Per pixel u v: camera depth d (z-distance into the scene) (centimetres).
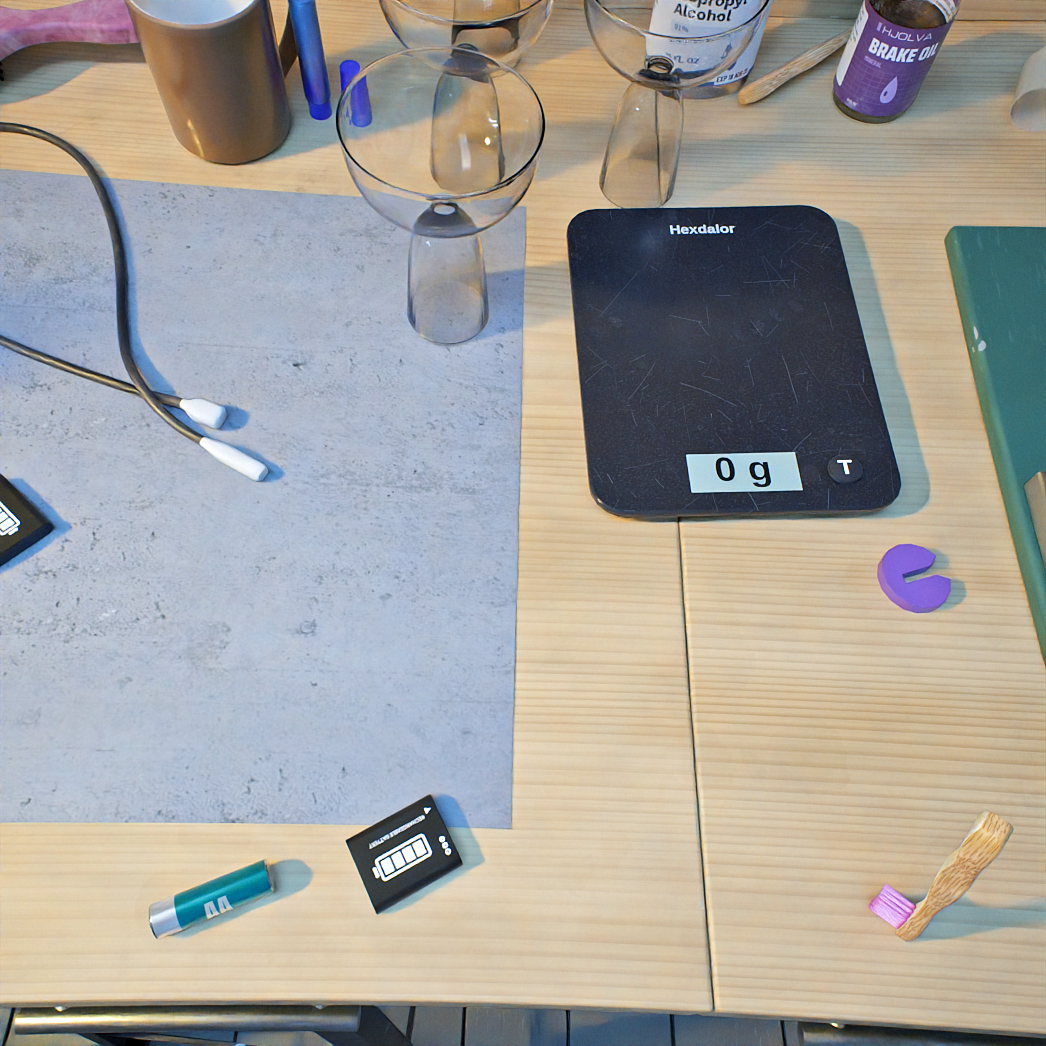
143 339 57.5
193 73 58.1
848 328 57.9
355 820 45.3
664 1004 42.5
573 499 53.8
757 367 56.4
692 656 49.8
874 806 46.8
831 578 52.2
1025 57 72.0
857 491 52.7
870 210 64.8
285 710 47.6
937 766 47.8
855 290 61.7
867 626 51.0
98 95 66.5
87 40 65.1
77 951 42.6
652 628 50.4
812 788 47.0
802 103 69.3
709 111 68.6
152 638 49.0
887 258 63.0
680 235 60.8
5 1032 122.4
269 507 52.7
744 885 44.8
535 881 44.5
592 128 67.4
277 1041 122.7
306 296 59.6
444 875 43.9
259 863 43.2
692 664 49.6
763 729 48.2
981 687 49.8
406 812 44.7
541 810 45.9
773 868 45.2
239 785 45.8
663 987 42.8
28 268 59.4
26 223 61.0
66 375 56.1
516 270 61.3
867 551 53.1
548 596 51.0
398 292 60.1
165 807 45.3
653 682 49.1
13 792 45.4
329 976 42.4
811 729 48.3
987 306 59.5
